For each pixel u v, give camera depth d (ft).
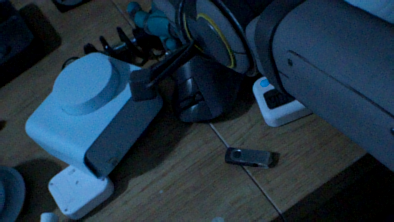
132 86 1.215
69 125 1.982
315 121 1.949
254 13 1.011
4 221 2.115
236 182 1.915
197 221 1.879
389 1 1.805
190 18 1.230
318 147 1.887
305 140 1.919
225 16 1.013
